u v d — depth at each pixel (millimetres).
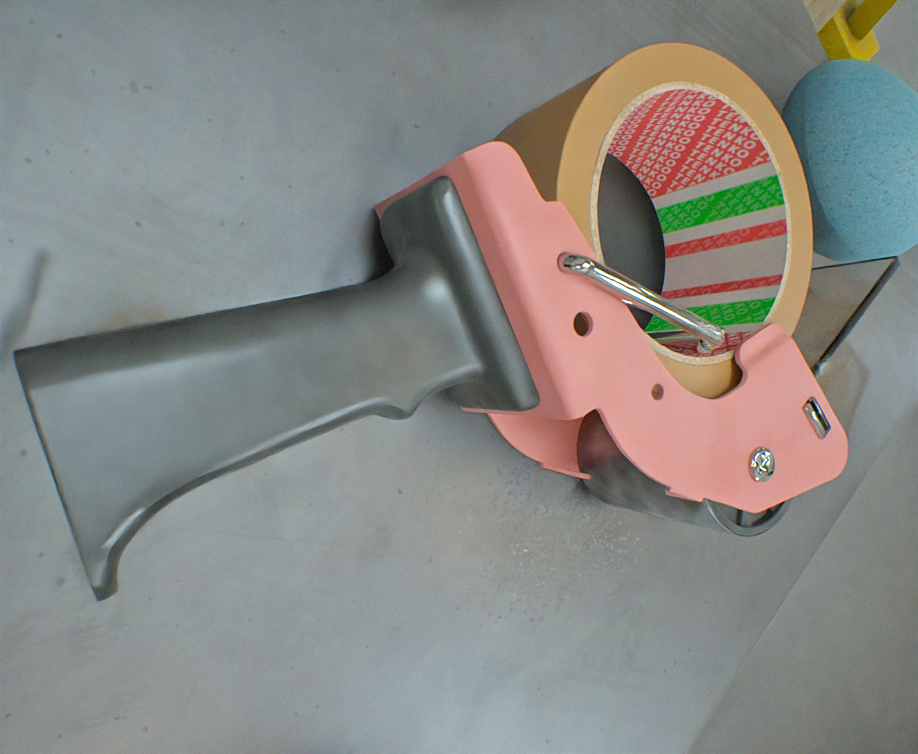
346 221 206
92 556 136
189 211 186
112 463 138
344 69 206
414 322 168
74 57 173
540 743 238
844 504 315
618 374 174
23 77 168
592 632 248
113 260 177
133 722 179
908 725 1399
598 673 249
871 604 1343
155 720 182
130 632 179
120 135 178
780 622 1222
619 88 180
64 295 172
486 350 173
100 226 176
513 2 233
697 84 193
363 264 208
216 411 147
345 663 206
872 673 1344
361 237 208
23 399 168
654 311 175
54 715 171
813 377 211
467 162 156
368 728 209
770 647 1210
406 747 215
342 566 205
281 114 197
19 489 168
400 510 214
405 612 215
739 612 283
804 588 1252
